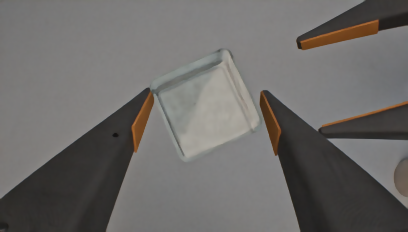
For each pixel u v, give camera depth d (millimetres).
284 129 132
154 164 433
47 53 540
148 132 456
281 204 398
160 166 431
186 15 557
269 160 427
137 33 544
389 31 526
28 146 455
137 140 141
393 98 458
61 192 87
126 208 406
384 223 73
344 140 432
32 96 498
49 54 539
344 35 166
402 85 469
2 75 527
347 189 90
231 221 392
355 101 460
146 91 175
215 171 424
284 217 389
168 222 395
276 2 563
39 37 563
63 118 474
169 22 551
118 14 571
